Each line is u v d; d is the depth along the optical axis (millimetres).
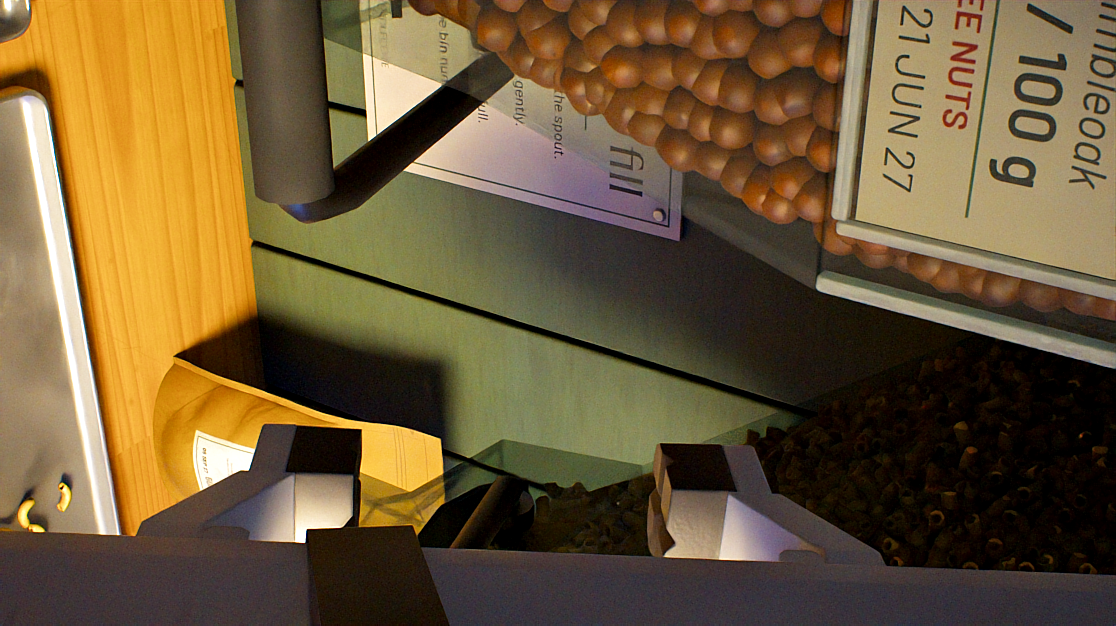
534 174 712
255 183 311
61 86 715
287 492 197
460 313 784
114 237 770
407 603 146
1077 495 456
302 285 846
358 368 847
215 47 797
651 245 694
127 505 831
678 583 163
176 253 812
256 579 157
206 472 811
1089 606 165
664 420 733
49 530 781
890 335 641
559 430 777
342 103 772
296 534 201
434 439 744
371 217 792
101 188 754
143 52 754
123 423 811
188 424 812
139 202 779
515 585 160
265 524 194
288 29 292
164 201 794
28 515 765
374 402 852
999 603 164
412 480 768
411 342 814
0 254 707
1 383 728
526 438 793
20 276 721
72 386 768
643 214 685
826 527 193
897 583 166
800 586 164
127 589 153
